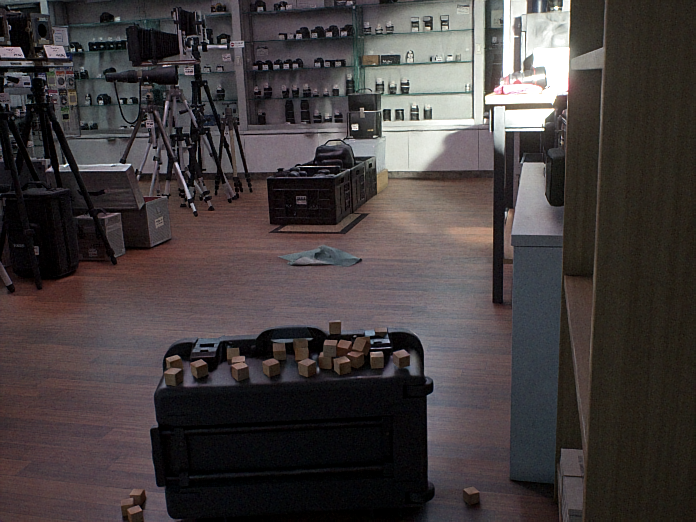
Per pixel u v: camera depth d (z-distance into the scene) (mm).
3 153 3446
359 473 1469
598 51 701
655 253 619
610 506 686
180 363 1467
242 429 1415
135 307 3012
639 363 645
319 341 1544
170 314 2900
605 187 615
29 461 1788
